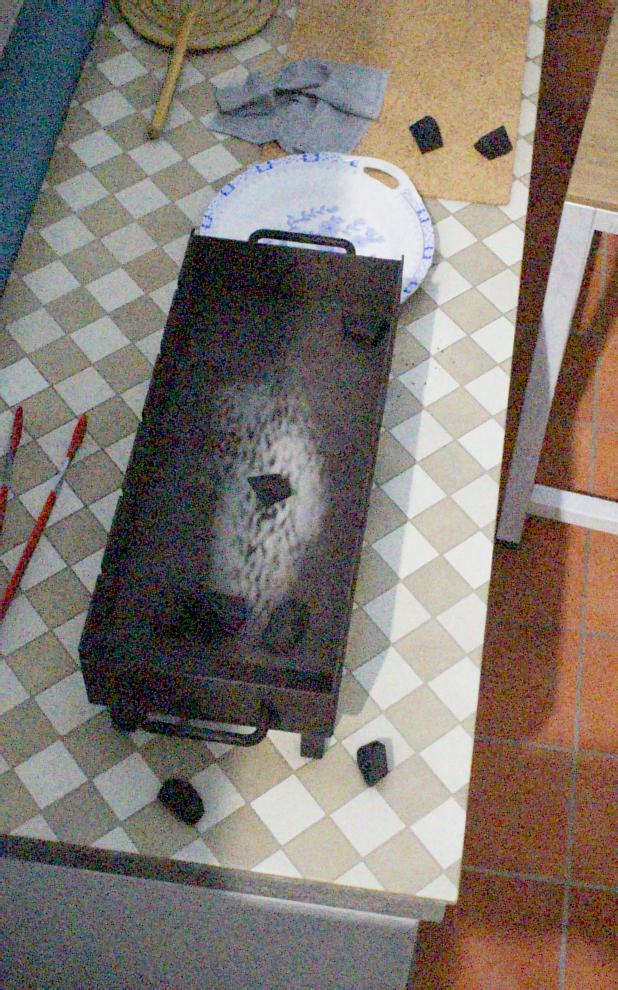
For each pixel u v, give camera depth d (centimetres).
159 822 134.4
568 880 214.2
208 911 141.9
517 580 241.6
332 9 196.4
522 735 226.5
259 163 180.9
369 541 151.5
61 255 171.8
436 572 149.7
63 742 138.4
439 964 207.0
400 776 137.5
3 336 164.9
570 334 270.6
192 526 141.3
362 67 190.0
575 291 195.5
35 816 134.4
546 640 235.7
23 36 163.8
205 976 157.5
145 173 179.4
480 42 193.6
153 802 135.4
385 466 156.7
